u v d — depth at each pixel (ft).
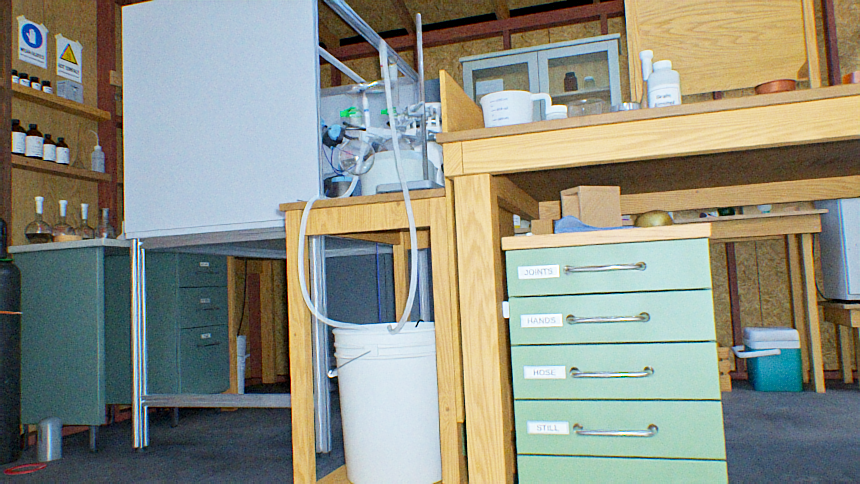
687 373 3.797
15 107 9.884
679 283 3.838
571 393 3.983
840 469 6.431
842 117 3.552
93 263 8.845
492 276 4.120
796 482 6.096
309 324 5.142
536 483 4.012
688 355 3.801
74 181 10.838
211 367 10.894
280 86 8.237
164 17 8.807
